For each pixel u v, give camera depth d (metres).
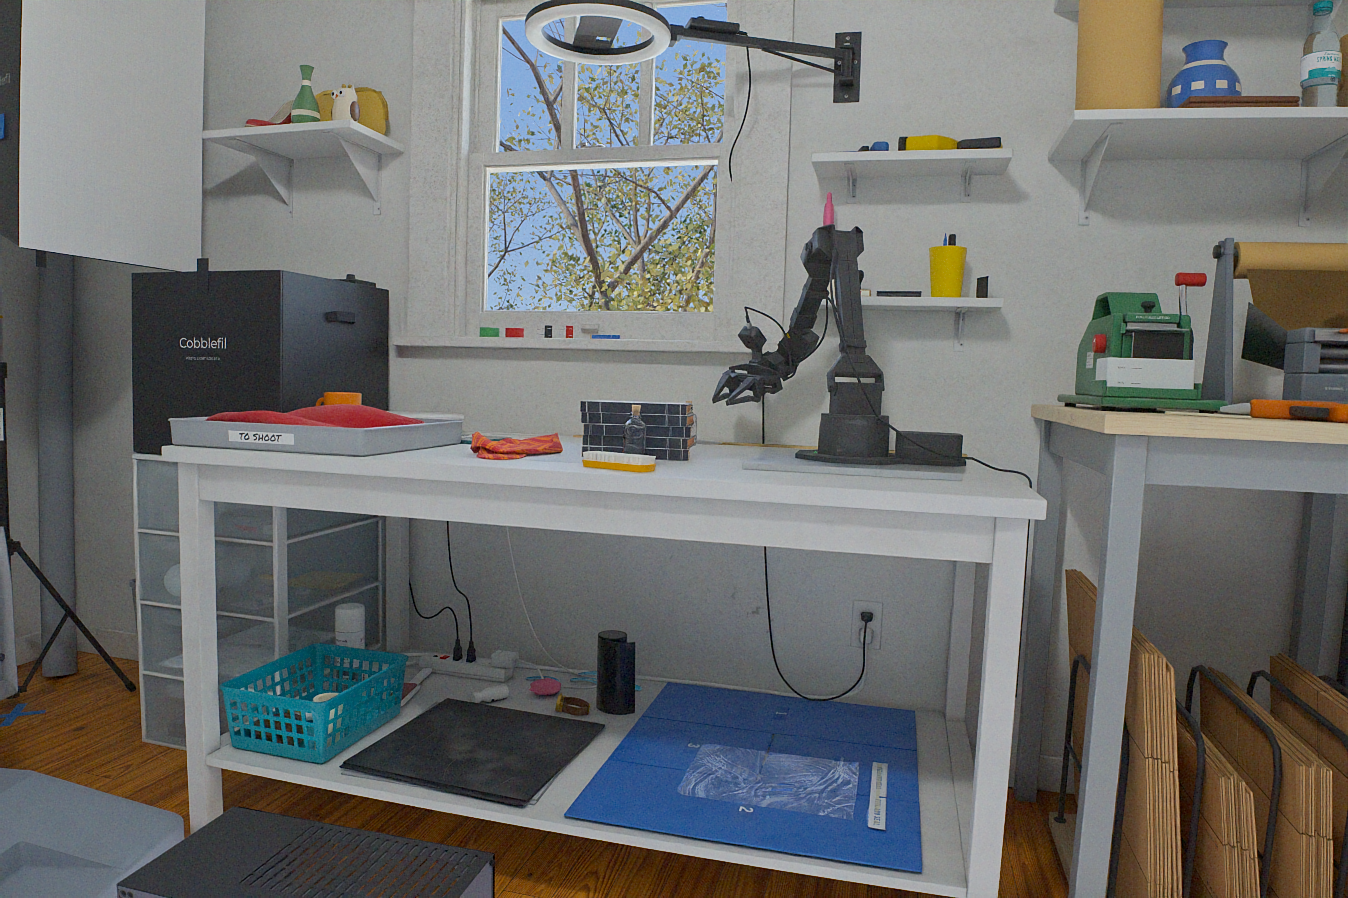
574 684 2.072
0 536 1.416
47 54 1.723
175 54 2.047
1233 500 1.800
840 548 1.272
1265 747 1.320
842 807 1.480
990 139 1.757
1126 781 1.304
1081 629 1.667
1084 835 1.261
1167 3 1.739
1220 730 1.524
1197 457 1.193
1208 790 1.273
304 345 1.928
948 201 1.907
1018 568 1.204
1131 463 1.211
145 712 2.019
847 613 2.029
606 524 1.363
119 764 1.900
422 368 2.268
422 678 2.046
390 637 2.264
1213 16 1.742
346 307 2.070
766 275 2.003
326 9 2.271
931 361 1.941
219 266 2.413
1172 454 1.202
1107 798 1.249
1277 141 1.611
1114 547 1.224
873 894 1.521
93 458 2.583
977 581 1.948
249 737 1.682
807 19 1.956
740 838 1.369
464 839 1.666
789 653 2.071
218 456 1.517
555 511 1.383
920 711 1.958
